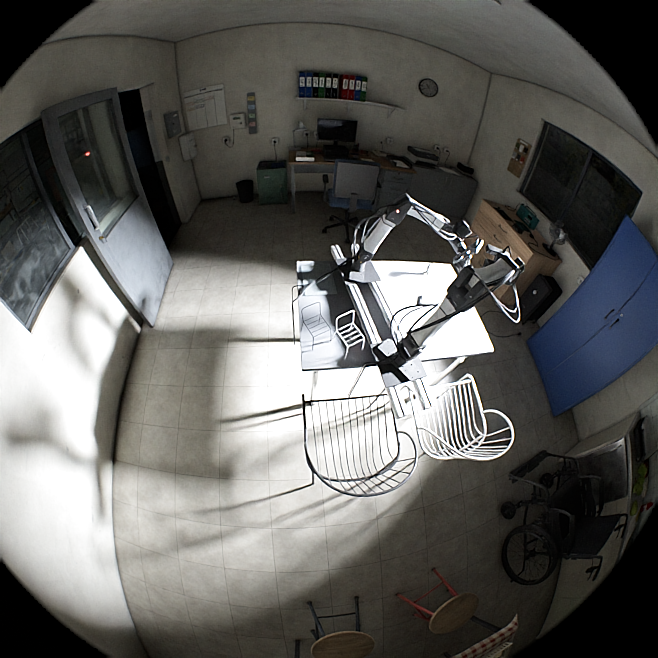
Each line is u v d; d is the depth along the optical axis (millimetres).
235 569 915
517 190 2063
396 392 872
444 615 412
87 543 577
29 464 455
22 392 561
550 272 1744
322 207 3114
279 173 2763
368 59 1676
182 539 991
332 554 1019
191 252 2527
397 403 844
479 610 489
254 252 2508
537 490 1060
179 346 1829
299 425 1523
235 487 1260
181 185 2565
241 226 2814
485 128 2143
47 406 737
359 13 848
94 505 839
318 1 654
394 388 886
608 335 850
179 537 995
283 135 2635
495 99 1637
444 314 705
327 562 984
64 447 786
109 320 1457
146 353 1773
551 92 682
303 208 3083
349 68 1815
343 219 2940
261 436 1469
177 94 1780
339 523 1147
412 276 1296
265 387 1670
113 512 979
